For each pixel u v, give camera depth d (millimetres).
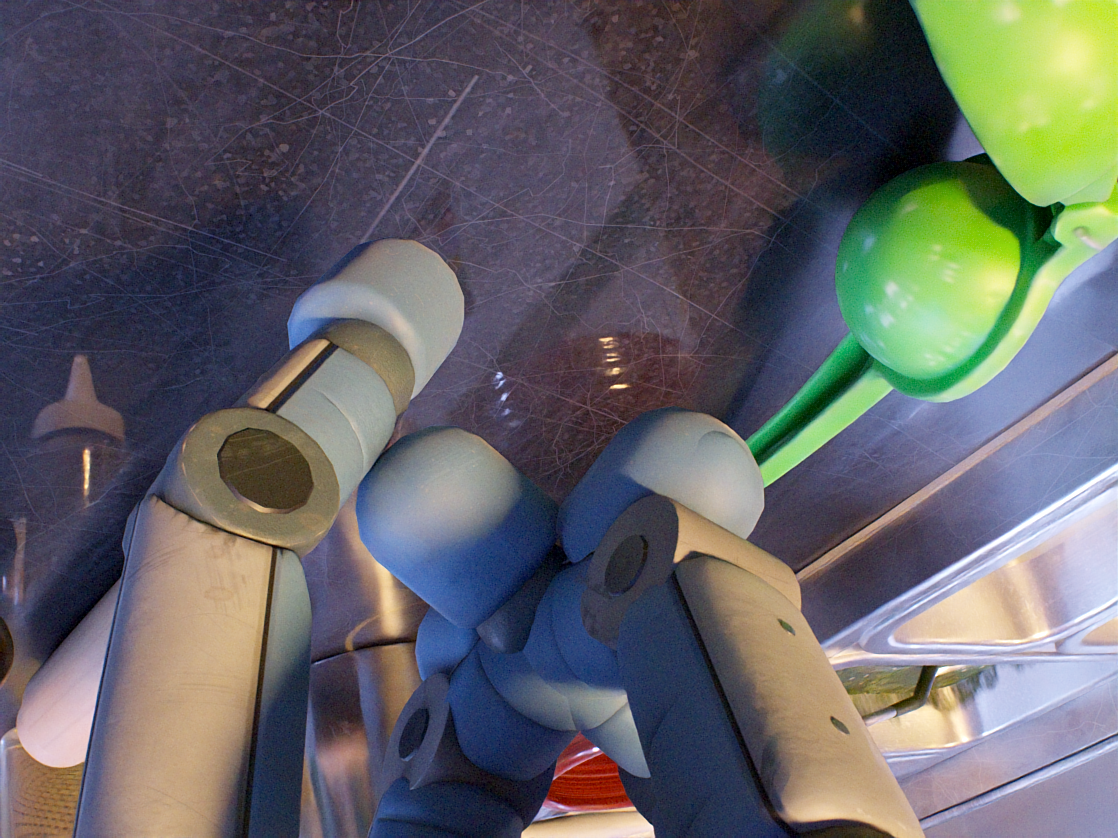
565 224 251
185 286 242
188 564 119
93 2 177
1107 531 523
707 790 101
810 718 104
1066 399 386
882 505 439
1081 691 691
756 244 274
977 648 523
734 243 271
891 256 232
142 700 108
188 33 187
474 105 215
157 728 106
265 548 123
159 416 281
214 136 208
